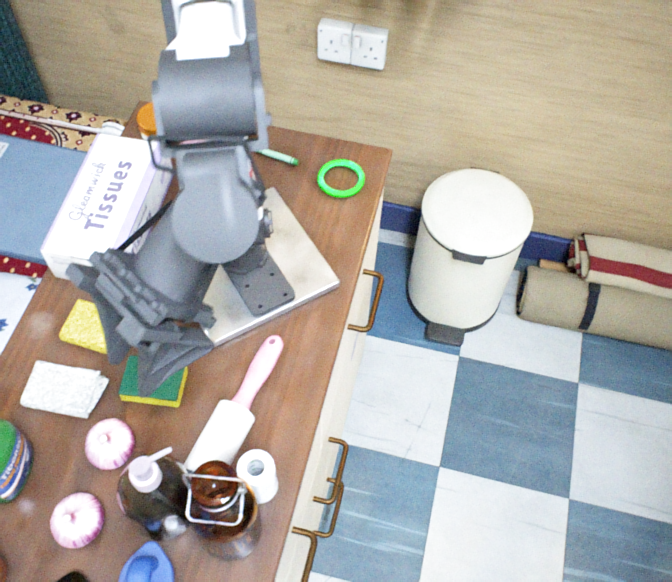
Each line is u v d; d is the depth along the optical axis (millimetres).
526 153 1739
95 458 929
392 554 1627
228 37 579
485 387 1841
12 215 1568
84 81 1916
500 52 1526
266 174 1219
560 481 1717
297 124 1851
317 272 1098
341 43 1571
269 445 973
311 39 1620
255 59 753
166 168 549
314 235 1154
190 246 488
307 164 1231
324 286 1085
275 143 1255
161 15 1670
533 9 1427
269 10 1584
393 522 1664
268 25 1618
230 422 936
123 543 905
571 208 1855
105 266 548
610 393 1836
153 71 1823
